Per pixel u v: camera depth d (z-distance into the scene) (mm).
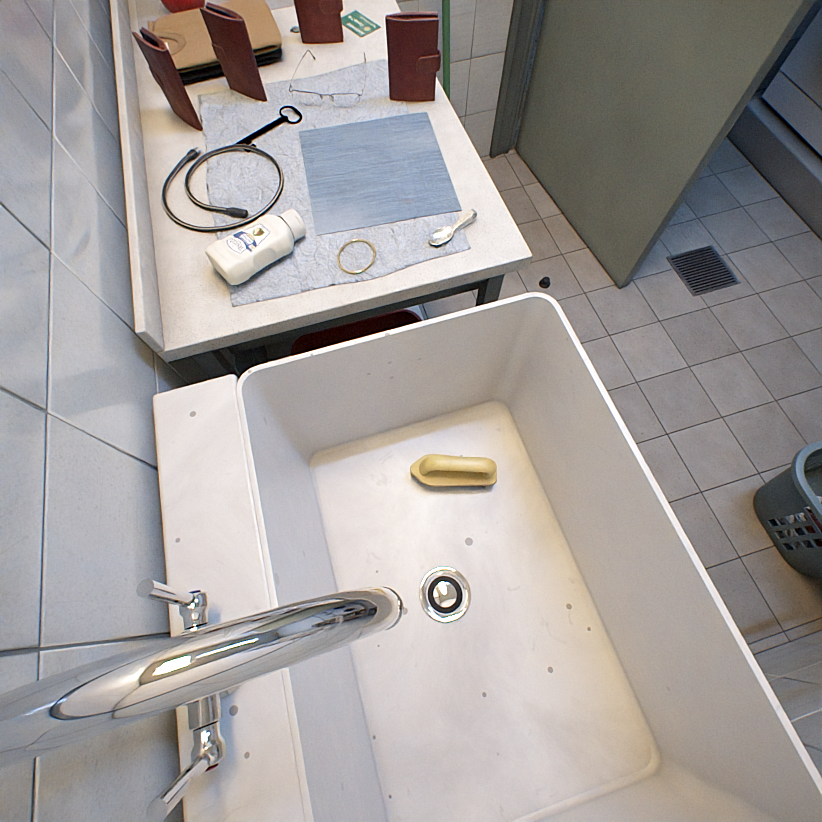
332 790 479
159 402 588
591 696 709
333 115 831
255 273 683
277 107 843
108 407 512
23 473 364
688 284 1702
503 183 1946
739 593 1269
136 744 404
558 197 1848
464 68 1656
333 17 885
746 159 1972
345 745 566
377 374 703
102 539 436
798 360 1566
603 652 733
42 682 152
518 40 1613
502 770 674
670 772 644
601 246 1707
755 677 453
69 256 523
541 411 764
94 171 655
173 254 703
